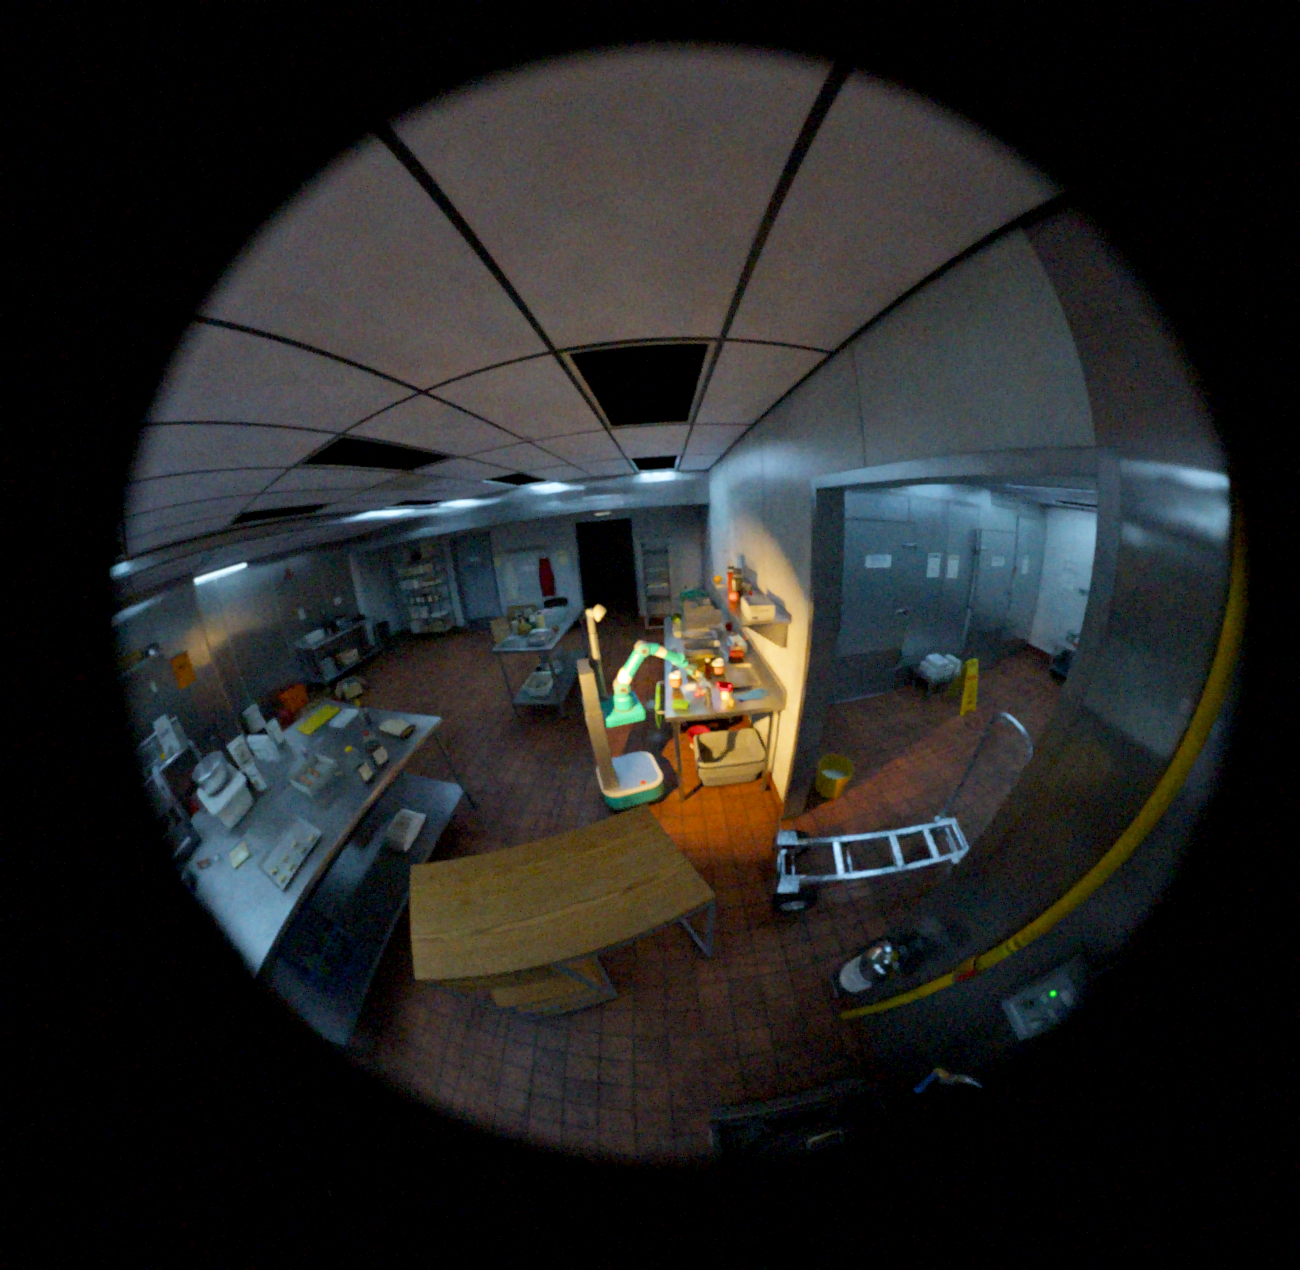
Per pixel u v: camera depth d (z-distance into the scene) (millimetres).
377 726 1541
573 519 5814
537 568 6022
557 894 718
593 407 1549
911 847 1416
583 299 601
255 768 546
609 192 236
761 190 233
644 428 2116
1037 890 182
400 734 1470
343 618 4067
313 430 645
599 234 356
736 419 1965
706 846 1782
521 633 3421
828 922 1092
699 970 921
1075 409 187
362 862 934
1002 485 2391
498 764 2518
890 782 2053
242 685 1551
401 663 4590
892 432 754
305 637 2965
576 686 4035
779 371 1159
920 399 596
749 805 2113
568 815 2036
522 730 3072
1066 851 165
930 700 3006
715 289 603
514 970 415
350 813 806
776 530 1946
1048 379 217
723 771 2250
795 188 212
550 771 2504
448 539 5701
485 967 392
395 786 1707
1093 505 1676
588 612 2001
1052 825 229
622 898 731
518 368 936
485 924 542
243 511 780
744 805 2118
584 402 1457
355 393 609
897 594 2981
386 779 1124
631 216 313
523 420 1557
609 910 683
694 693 2153
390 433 1102
